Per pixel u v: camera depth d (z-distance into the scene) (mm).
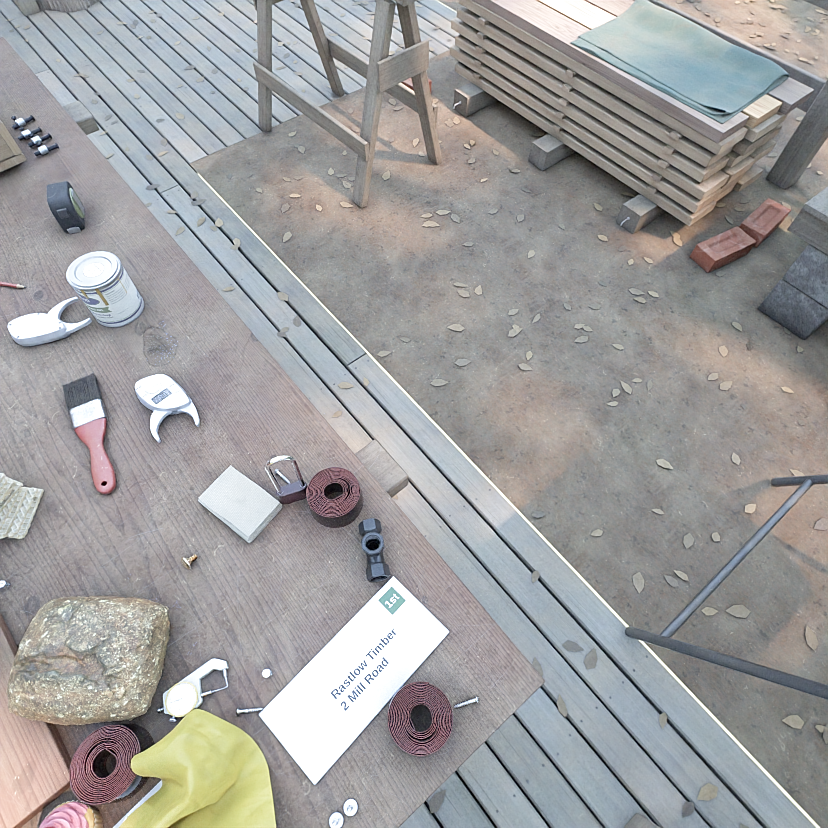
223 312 1021
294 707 696
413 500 1662
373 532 768
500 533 1617
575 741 1353
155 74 2792
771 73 1967
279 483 852
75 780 625
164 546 801
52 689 629
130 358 967
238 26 3040
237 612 756
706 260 2118
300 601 764
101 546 800
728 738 1359
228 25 3037
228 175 2400
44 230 1124
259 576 781
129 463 867
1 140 1155
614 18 2205
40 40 2943
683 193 2090
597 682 1418
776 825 1273
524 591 1531
